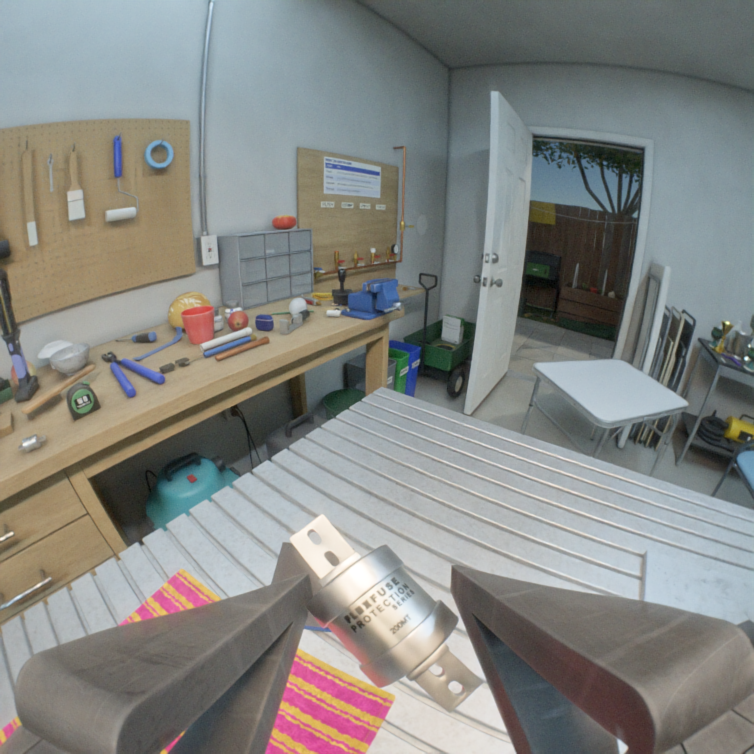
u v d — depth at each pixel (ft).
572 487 1.752
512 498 1.712
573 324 14.517
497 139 4.950
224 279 4.278
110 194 2.701
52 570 1.574
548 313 16.749
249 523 1.528
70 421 1.813
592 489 1.720
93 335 3.105
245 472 5.711
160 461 4.251
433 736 0.695
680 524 1.364
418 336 8.958
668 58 3.520
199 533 1.430
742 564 1.002
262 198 4.462
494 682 0.179
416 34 5.322
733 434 4.979
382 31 4.837
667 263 5.985
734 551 1.090
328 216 5.551
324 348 3.391
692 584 0.985
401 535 1.536
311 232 4.779
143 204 3.065
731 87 3.190
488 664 0.194
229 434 5.229
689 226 5.322
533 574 1.267
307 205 5.104
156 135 2.833
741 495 4.448
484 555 1.389
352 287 6.647
